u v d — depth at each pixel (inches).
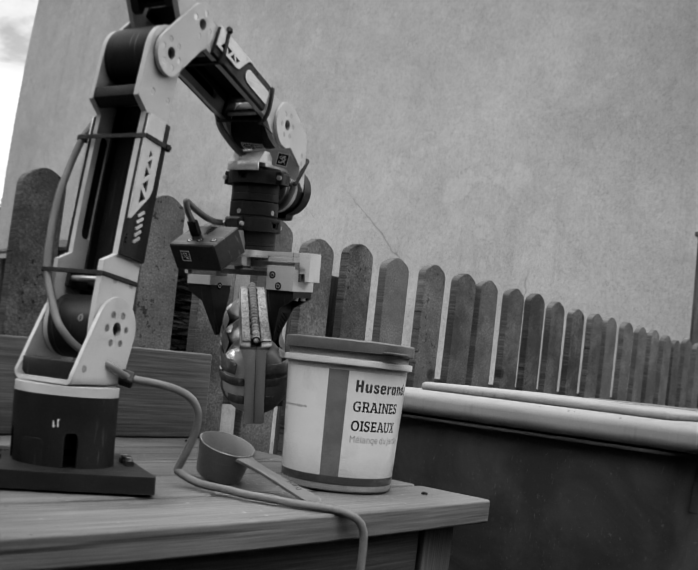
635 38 187.00
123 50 29.40
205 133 283.47
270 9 266.48
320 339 33.94
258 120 37.31
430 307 71.39
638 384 105.84
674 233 181.41
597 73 193.42
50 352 29.98
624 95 189.03
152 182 30.24
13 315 43.77
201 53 33.08
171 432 47.43
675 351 114.75
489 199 212.09
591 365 95.04
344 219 242.08
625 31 188.60
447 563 36.92
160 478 32.71
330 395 34.09
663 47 182.55
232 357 37.64
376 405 34.46
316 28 252.61
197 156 285.46
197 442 46.97
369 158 237.12
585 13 195.28
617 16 189.84
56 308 28.75
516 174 207.31
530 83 205.09
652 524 41.13
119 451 39.27
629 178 188.35
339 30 246.47
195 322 53.43
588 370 94.59
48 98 357.86
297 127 39.98
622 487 42.01
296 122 39.81
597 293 193.11
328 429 34.18
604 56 192.20
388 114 233.38
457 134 218.65
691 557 43.47
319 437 34.30
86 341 28.15
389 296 67.27
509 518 45.92
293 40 258.74
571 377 91.64
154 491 28.44
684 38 179.17
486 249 212.30
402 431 50.10
